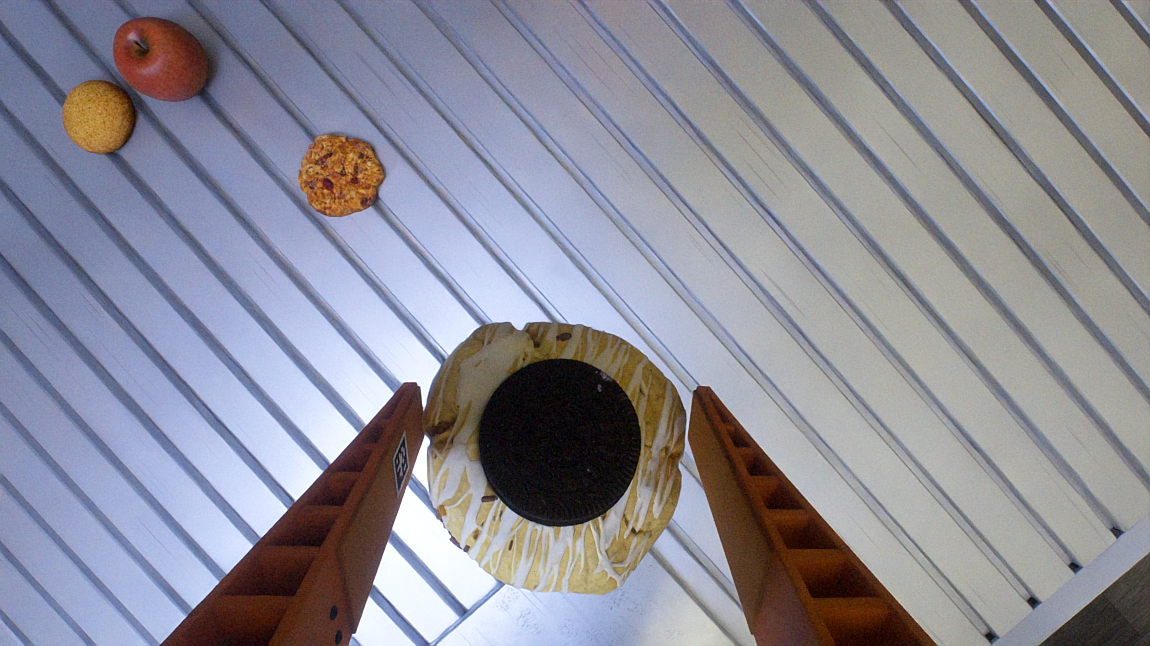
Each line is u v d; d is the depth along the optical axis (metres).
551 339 0.174
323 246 0.497
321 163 0.482
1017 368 0.488
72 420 0.513
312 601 0.096
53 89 0.502
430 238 0.494
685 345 0.494
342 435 0.506
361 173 0.481
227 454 0.510
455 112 0.488
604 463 0.155
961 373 0.490
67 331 0.516
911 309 0.488
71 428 0.512
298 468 0.509
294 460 0.509
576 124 0.486
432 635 0.515
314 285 0.499
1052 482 0.493
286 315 0.501
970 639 0.503
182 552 0.516
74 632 0.525
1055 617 0.503
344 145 0.479
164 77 0.445
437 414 0.166
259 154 0.506
